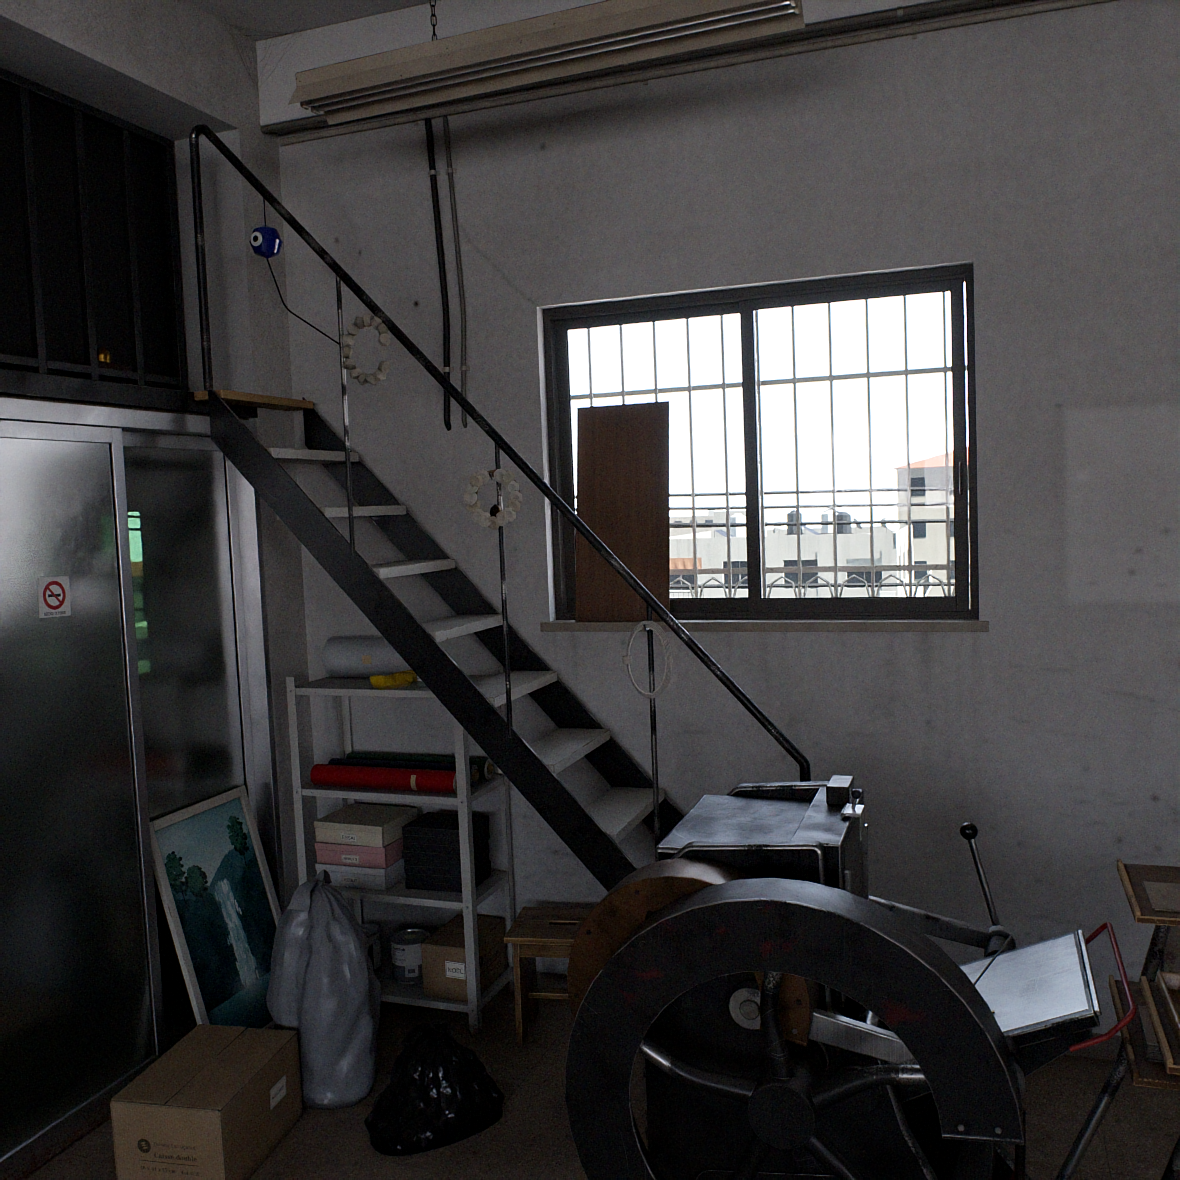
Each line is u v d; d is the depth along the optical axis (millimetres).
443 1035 3411
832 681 3770
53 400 3307
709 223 3784
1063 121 3383
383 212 4205
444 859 3991
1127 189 3339
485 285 4086
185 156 4196
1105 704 3481
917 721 3684
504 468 4121
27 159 3185
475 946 3912
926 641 3653
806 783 2597
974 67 3456
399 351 4230
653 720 3347
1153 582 3405
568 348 4114
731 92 3721
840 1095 1928
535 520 4096
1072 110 3372
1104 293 3385
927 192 3536
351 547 3658
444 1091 3285
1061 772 3542
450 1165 3137
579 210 3939
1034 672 3546
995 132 3452
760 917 1909
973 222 3496
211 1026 3458
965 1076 1811
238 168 3680
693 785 3971
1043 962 2306
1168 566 3387
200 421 3880
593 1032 2036
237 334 4181
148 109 3869
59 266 3736
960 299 3592
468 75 3144
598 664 4058
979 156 3474
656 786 3362
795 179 3673
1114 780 3490
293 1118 3368
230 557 4174
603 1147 2049
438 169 4112
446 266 4134
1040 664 3538
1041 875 3589
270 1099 3230
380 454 4295
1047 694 3538
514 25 3003
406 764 4106
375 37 4025
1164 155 3297
